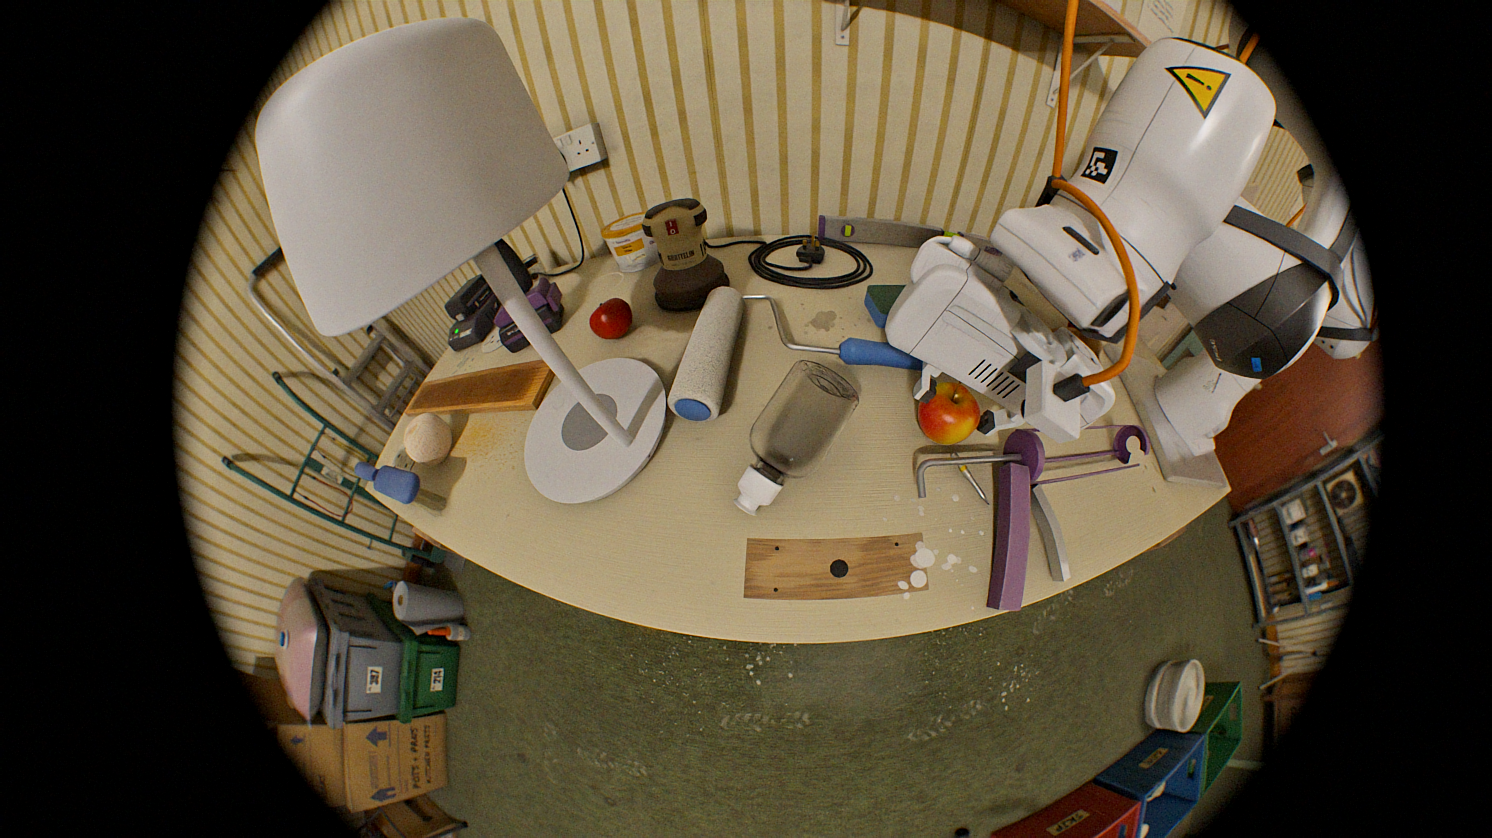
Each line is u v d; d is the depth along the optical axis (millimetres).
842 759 469
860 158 441
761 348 348
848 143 417
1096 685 395
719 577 201
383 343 585
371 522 485
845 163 453
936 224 538
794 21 224
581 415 276
